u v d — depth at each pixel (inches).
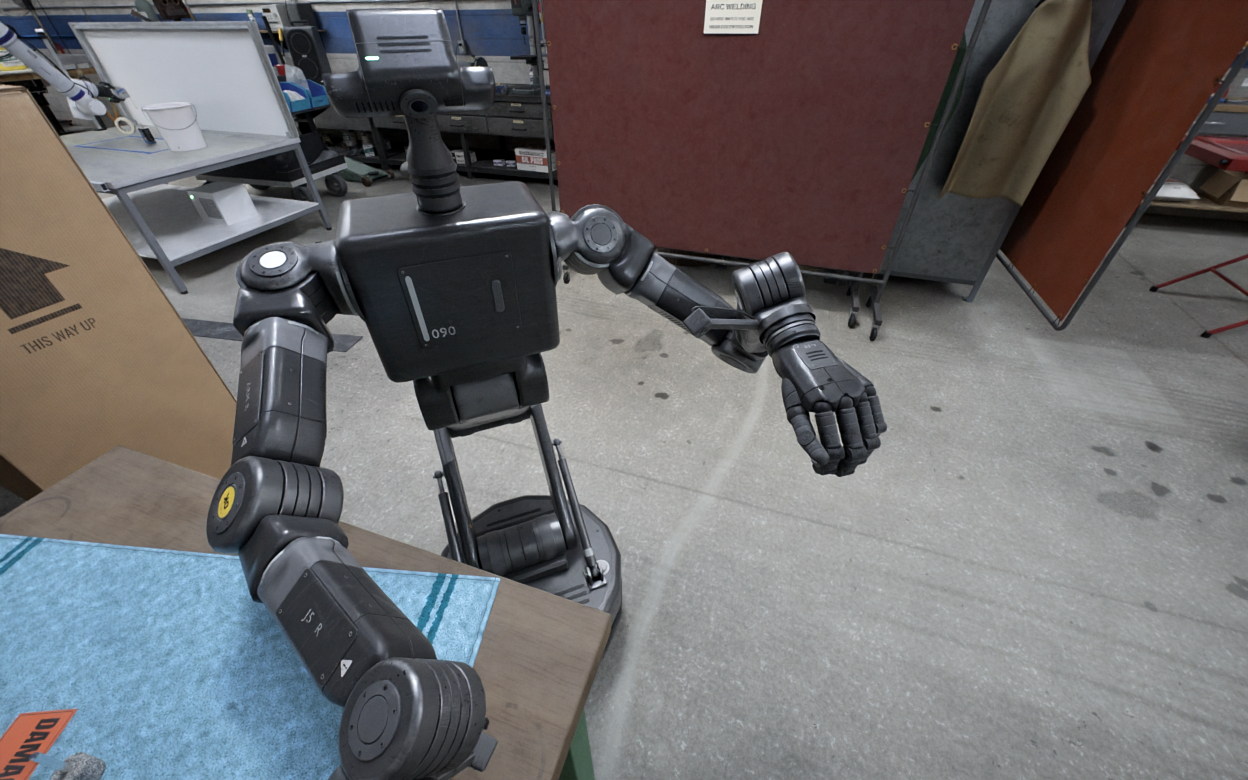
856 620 56.50
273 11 216.41
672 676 51.93
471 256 26.37
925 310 114.11
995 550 63.60
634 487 72.56
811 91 87.86
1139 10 81.91
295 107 160.06
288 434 20.57
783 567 61.95
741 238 108.23
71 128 310.80
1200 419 83.30
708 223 108.69
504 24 197.10
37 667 19.96
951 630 55.50
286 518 17.67
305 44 203.05
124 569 23.46
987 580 60.29
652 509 69.34
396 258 24.98
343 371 96.80
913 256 115.16
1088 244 84.35
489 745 15.23
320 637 13.98
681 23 88.38
